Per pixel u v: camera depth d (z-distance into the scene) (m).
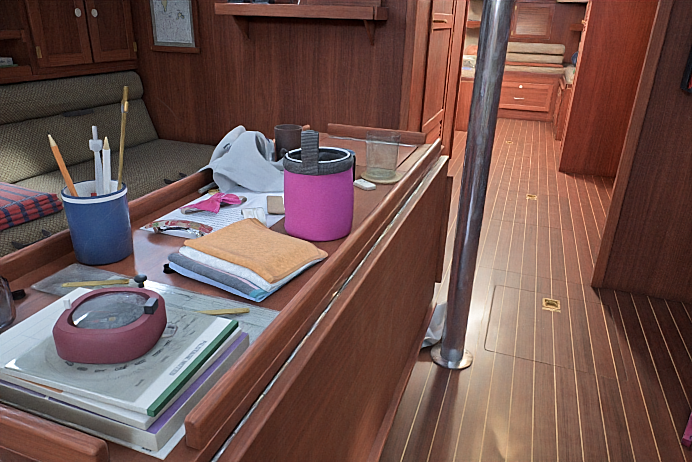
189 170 2.291
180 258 0.639
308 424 0.555
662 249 2.046
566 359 1.711
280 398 0.468
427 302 1.361
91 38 2.277
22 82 2.049
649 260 2.078
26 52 2.026
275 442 0.471
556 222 2.885
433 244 1.292
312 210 0.727
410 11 2.040
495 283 2.193
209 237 0.683
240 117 2.490
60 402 0.402
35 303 0.571
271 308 0.575
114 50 2.412
